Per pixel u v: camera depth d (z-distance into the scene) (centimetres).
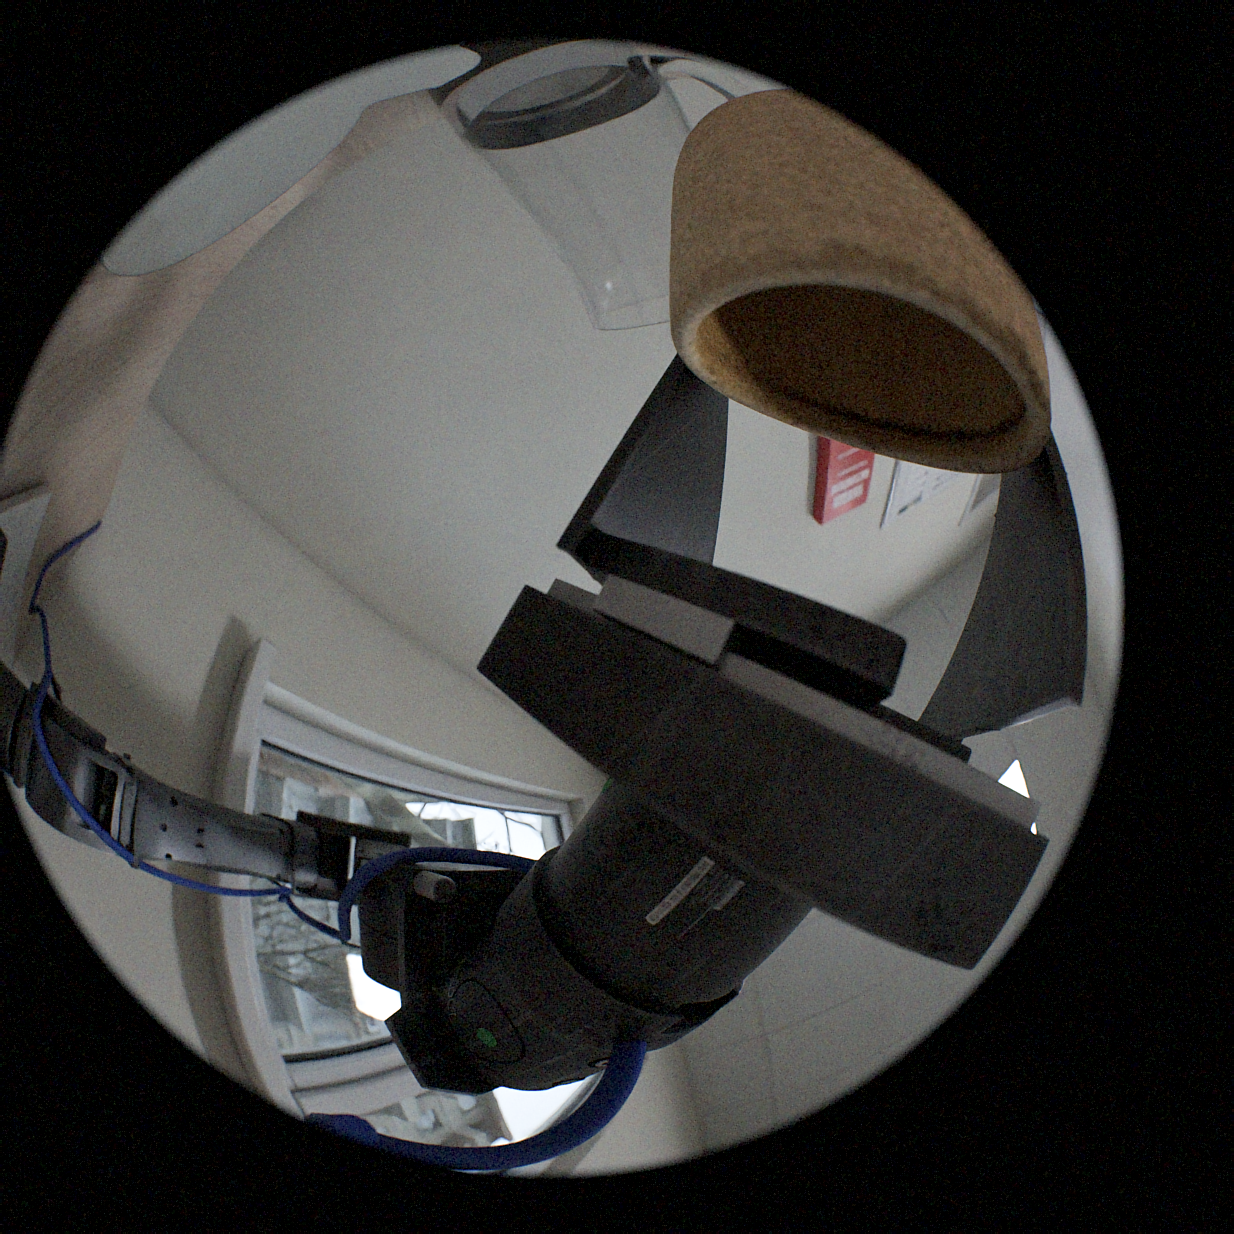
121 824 5.7
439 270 26.8
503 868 11.2
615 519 6.3
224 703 29.1
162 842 8.3
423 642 75.8
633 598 5.4
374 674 58.5
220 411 29.6
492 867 11.3
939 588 123.1
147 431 22.2
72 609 11.1
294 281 21.6
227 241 6.0
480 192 19.5
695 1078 42.6
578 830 6.3
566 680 5.1
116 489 17.8
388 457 44.2
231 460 35.6
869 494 65.4
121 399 8.5
